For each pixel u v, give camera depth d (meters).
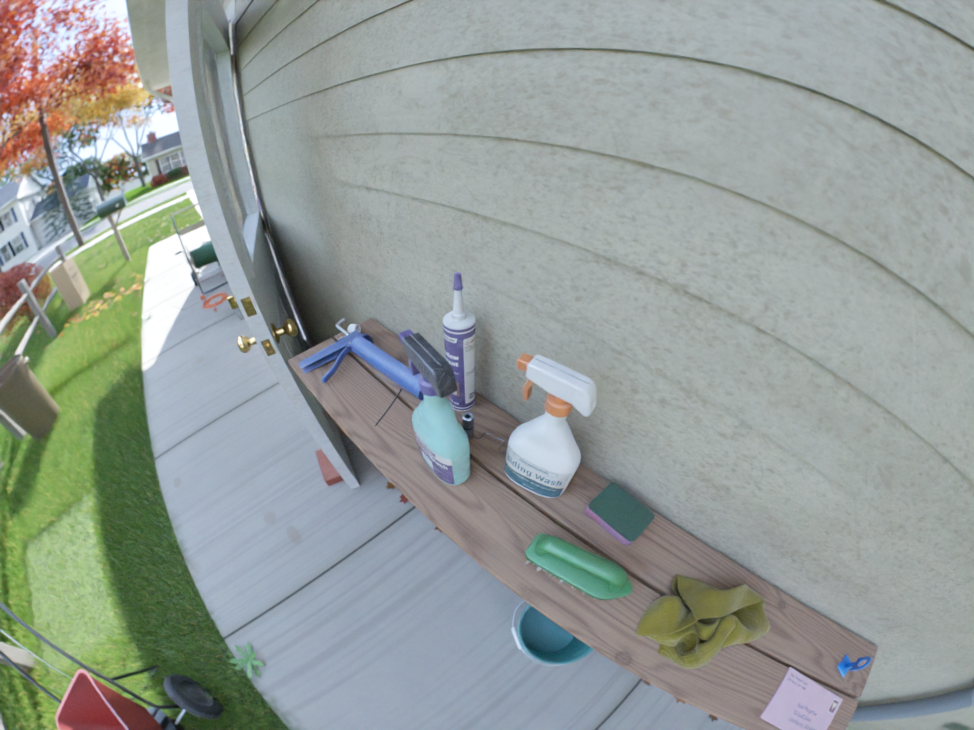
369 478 1.490
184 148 0.395
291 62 0.501
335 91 0.472
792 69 0.115
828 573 0.284
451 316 0.524
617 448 0.498
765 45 0.116
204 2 0.241
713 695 0.253
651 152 0.244
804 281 0.210
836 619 0.282
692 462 0.401
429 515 0.498
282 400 1.811
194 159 0.423
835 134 0.126
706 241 0.259
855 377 0.202
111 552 0.908
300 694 0.722
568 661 0.757
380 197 0.570
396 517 1.356
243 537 1.188
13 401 0.946
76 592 0.656
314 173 0.693
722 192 0.225
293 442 1.604
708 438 0.367
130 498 1.135
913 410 0.159
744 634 0.287
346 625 0.980
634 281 0.339
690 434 0.385
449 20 0.260
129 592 0.770
